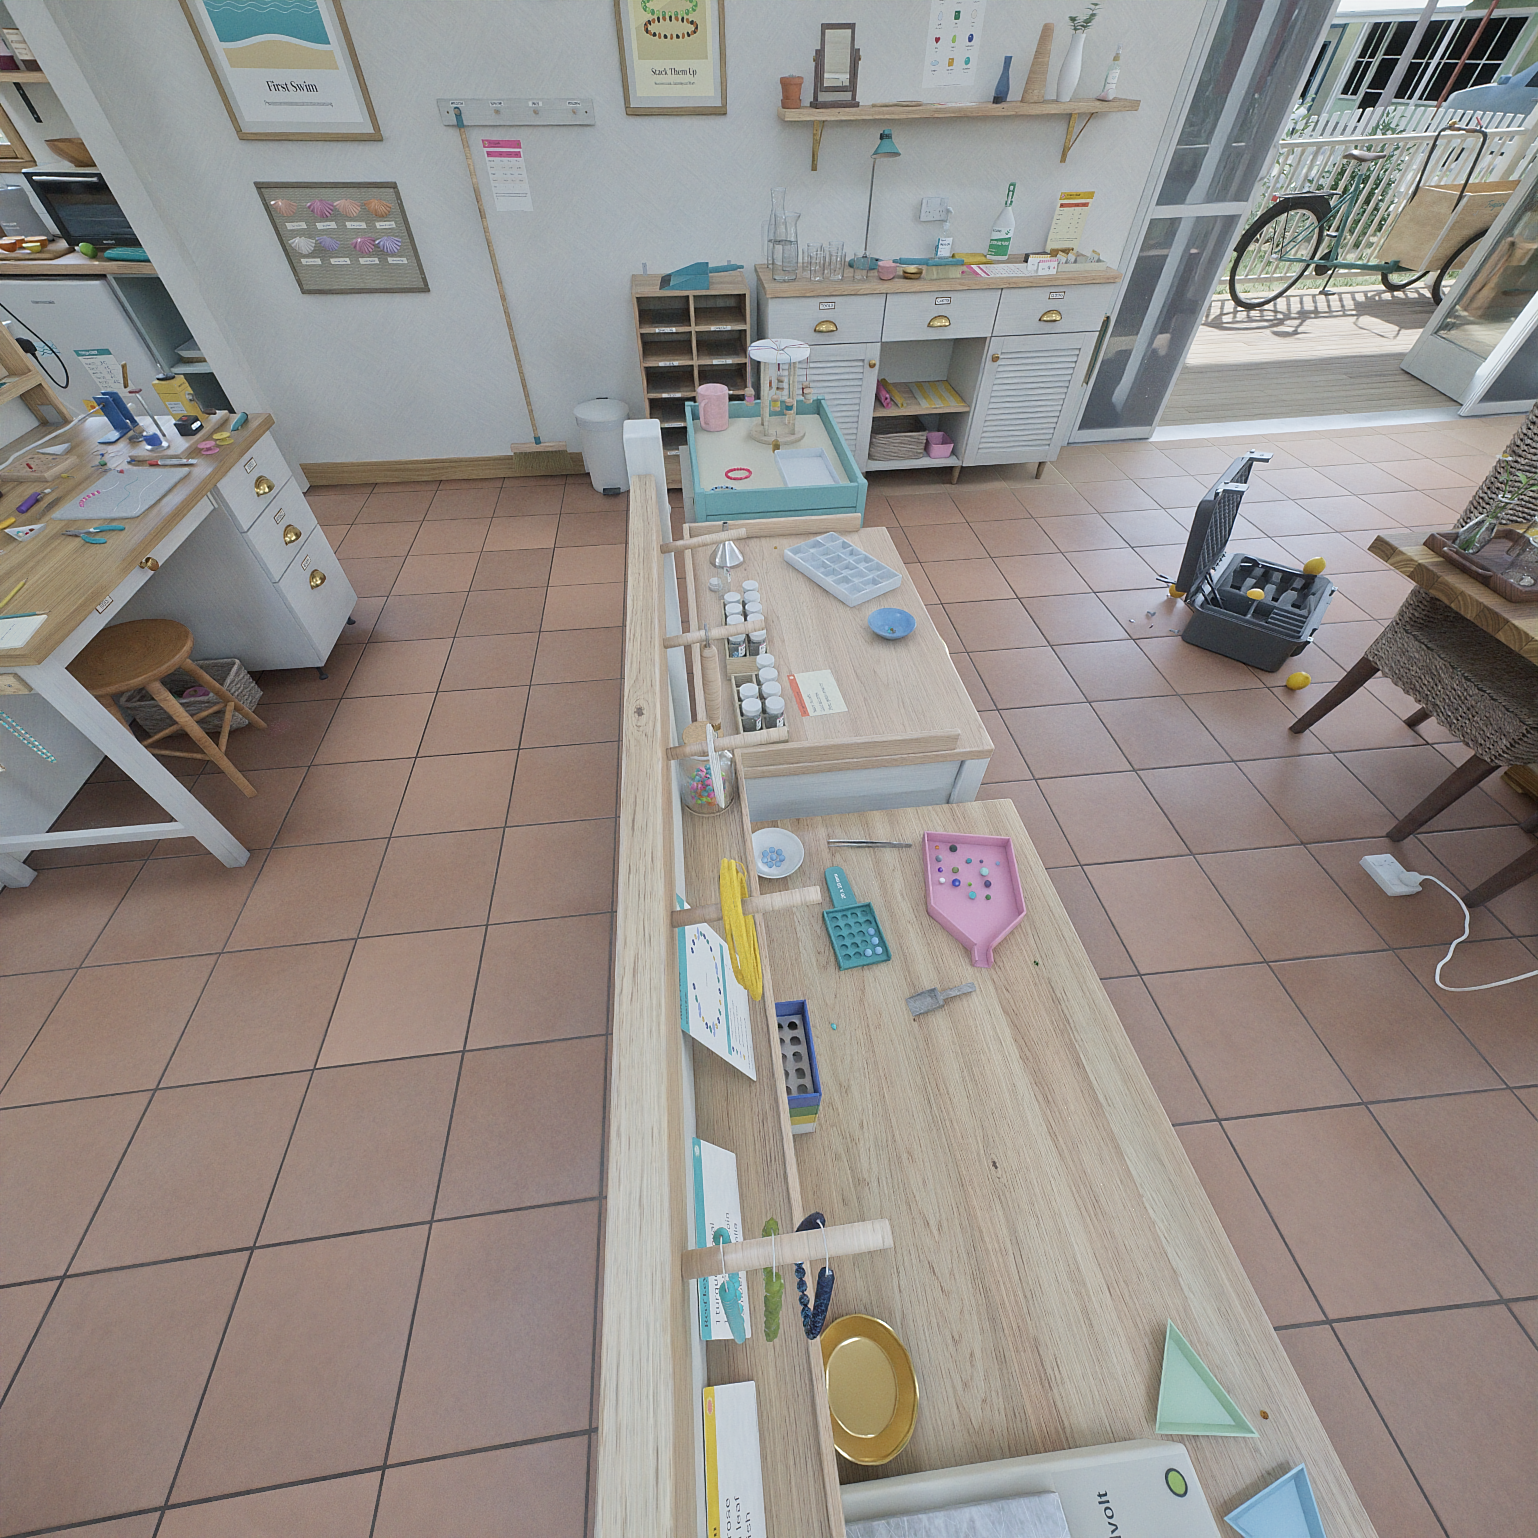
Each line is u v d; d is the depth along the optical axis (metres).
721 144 2.734
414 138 2.631
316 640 2.327
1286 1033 1.565
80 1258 1.295
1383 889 1.825
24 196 3.016
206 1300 1.249
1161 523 3.197
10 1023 1.600
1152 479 3.512
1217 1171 1.377
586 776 2.118
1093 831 1.961
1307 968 1.673
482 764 2.156
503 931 1.750
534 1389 1.162
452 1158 1.397
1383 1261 1.281
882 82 2.660
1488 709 1.659
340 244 2.822
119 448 1.965
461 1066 1.523
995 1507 0.467
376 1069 1.518
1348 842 1.932
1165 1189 0.665
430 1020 1.592
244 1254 1.294
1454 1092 1.483
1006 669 2.469
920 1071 0.739
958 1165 0.678
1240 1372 0.577
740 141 2.734
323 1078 1.507
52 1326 1.230
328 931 1.754
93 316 3.001
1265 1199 1.345
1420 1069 1.513
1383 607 2.713
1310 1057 1.529
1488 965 1.680
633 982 0.253
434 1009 1.610
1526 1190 1.360
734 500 1.490
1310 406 4.152
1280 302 5.697
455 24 2.437
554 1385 1.165
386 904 1.807
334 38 2.425
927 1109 0.713
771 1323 0.260
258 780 2.114
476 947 1.719
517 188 2.763
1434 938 1.729
